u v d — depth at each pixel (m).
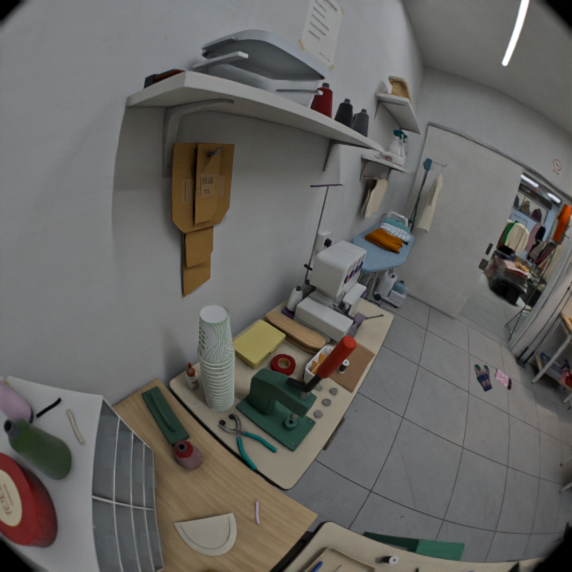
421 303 2.622
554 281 1.433
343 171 1.042
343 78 0.670
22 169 0.162
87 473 0.151
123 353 0.480
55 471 0.113
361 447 1.138
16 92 0.082
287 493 0.876
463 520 0.579
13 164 0.144
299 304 0.858
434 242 2.314
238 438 0.494
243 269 0.760
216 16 0.245
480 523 0.501
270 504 0.366
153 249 0.452
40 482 0.094
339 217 1.264
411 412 1.360
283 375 0.491
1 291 0.186
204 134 0.415
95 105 0.213
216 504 0.344
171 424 0.449
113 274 0.391
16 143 0.132
